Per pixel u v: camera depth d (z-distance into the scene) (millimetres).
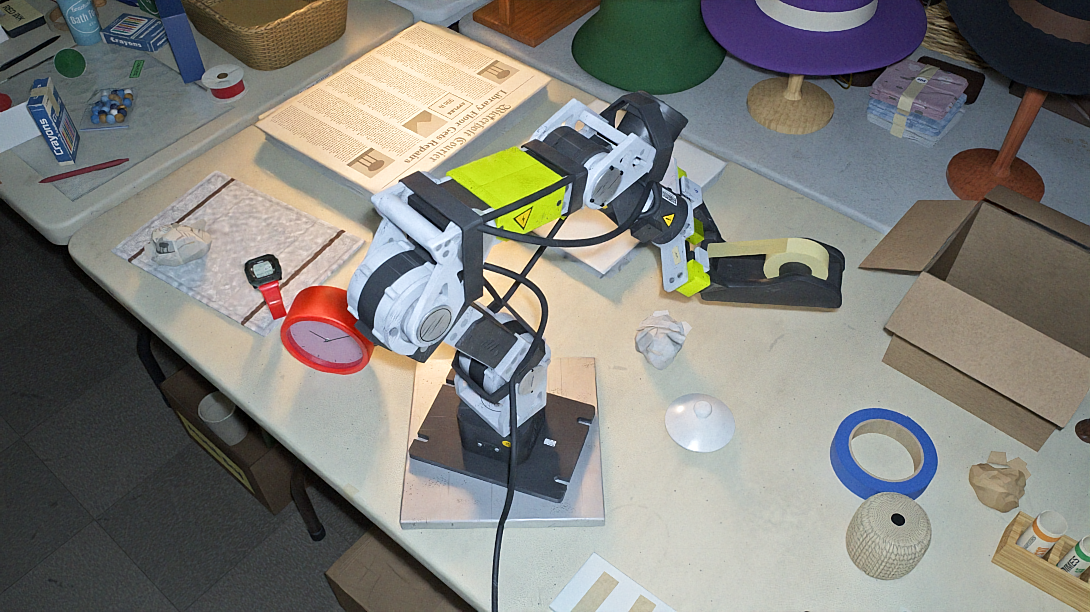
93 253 1210
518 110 1386
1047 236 990
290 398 1043
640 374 1062
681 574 893
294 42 1480
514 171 731
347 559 1530
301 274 1172
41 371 2005
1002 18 1042
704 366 1069
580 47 1497
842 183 1290
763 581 886
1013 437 994
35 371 2005
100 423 1908
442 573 900
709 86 1454
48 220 1257
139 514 1760
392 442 1001
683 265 850
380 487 963
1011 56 988
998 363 887
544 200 724
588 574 886
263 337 1106
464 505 928
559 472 943
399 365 1075
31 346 2055
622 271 1176
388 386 1054
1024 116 1179
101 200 1285
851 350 1082
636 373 1063
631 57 1433
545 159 752
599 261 1161
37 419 1916
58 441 1877
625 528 928
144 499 1783
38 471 1828
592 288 1156
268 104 1440
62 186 1306
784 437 1000
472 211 660
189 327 1119
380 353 1087
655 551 910
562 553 910
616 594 871
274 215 1251
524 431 910
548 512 921
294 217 1247
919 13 1261
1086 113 1355
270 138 1355
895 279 1161
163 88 1471
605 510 942
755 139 1360
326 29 1516
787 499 948
